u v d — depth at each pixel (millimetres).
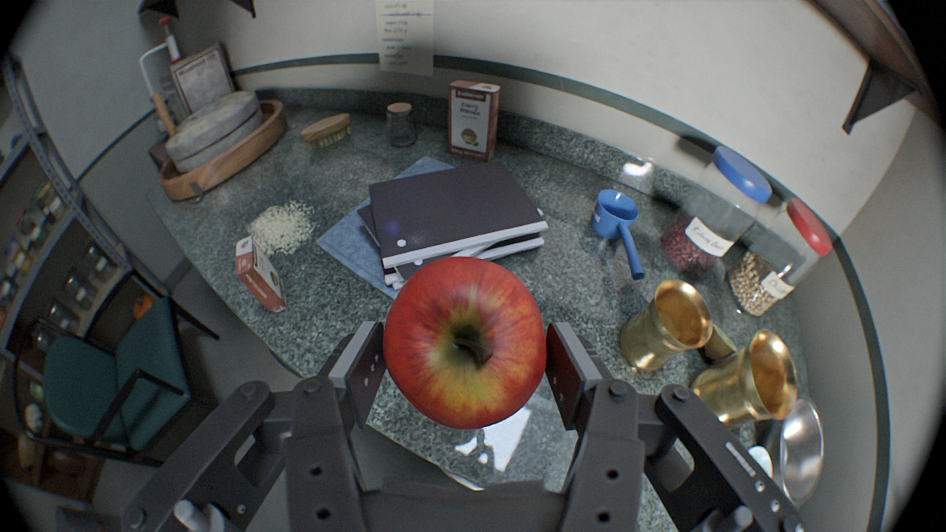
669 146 405
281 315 324
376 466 888
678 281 258
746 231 395
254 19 528
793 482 128
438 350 91
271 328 312
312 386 64
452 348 94
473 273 95
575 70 399
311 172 510
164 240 1164
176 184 440
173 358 639
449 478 874
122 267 726
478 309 89
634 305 341
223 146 501
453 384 83
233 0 415
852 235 188
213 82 669
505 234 356
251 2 469
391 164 517
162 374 584
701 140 359
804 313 317
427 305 91
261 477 52
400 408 267
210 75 641
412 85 570
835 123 139
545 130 507
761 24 148
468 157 526
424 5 404
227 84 731
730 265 388
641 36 294
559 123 494
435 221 359
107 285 678
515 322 88
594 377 71
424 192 390
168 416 531
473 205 379
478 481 225
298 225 420
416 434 252
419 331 91
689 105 331
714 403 214
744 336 302
